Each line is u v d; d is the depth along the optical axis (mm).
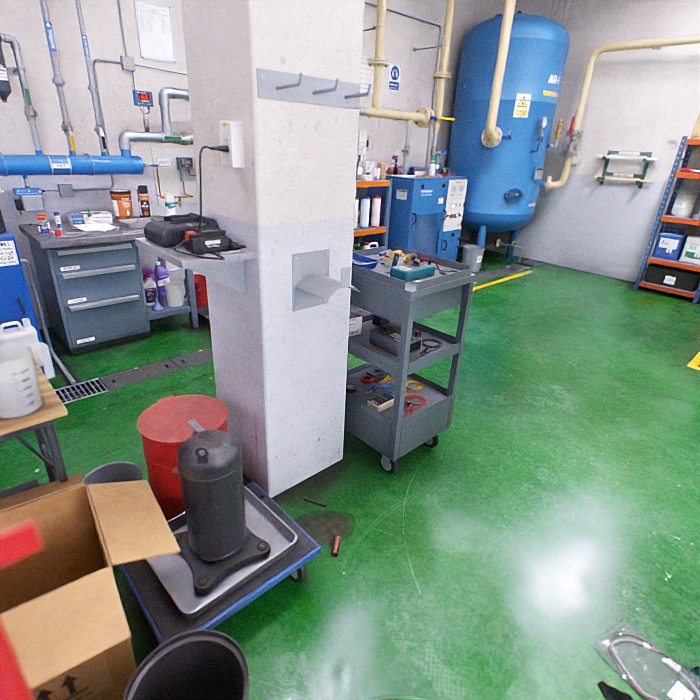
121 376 2663
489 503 1853
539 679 1248
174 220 1439
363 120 4541
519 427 2367
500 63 4168
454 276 1717
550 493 1924
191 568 1314
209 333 3288
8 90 2512
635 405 2629
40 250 2691
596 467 2097
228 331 1697
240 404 1784
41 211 2993
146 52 3088
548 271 5417
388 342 1843
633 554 1652
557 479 2008
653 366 3124
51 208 3025
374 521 1738
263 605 1407
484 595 1473
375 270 1800
